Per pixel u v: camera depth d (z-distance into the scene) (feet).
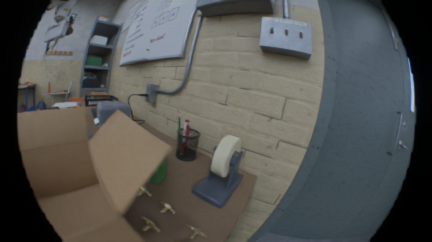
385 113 0.702
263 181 1.291
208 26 1.509
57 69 3.041
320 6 0.722
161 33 1.946
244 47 1.303
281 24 0.918
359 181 1.010
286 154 1.160
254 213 1.347
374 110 0.915
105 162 0.379
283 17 0.953
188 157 1.324
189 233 0.490
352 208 0.931
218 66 1.483
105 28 3.352
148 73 2.248
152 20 2.151
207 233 0.514
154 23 2.096
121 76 3.145
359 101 1.140
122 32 3.473
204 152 1.671
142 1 2.774
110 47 3.562
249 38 1.261
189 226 0.522
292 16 0.960
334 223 1.122
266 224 1.250
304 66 1.006
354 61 1.097
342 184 1.266
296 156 1.104
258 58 1.241
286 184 1.151
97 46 3.208
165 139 1.759
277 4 1.012
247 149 1.377
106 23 2.837
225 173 0.871
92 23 4.372
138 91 2.489
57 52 2.500
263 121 1.273
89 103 2.355
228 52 1.405
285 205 1.138
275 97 1.194
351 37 1.006
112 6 5.075
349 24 0.934
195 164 1.311
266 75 1.220
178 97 1.837
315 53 0.919
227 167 0.868
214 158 0.820
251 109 1.330
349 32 1.000
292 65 1.070
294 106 1.102
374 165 0.810
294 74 1.072
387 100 0.642
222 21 1.400
